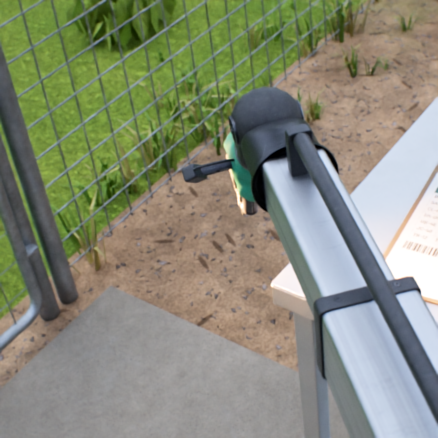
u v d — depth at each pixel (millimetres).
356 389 571
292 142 739
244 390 2226
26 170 2229
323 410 1512
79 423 2203
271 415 2156
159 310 2483
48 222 2353
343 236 637
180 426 2161
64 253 2456
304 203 733
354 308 624
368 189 1433
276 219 777
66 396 2276
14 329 2342
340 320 617
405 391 562
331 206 660
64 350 2404
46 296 2442
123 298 2537
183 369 2304
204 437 2127
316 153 711
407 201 1398
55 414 2233
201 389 2245
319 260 678
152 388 2266
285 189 751
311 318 1283
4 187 2182
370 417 551
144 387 2272
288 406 2171
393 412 550
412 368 534
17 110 2129
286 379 2238
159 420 2183
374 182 1445
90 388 2289
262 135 815
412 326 559
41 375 2342
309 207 729
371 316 616
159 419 2186
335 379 628
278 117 851
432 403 510
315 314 636
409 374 572
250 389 2227
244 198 1020
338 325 614
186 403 2215
